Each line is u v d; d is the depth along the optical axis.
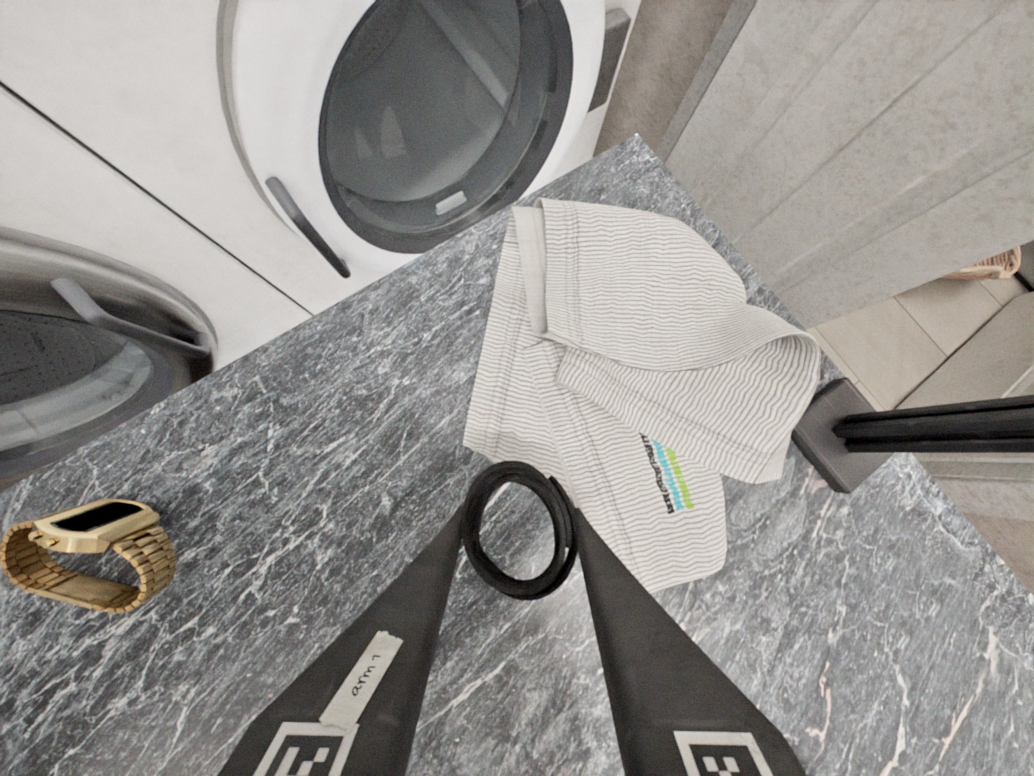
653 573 0.217
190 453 0.219
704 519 0.216
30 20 0.231
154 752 0.188
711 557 0.214
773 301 0.265
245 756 0.074
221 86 0.315
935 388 0.969
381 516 0.218
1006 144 0.313
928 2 0.304
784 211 0.498
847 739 0.209
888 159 0.380
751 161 0.497
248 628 0.202
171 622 0.200
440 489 0.223
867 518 0.236
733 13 0.478
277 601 0.205
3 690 0.189
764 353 0.221
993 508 0.704
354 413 0.230
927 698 0.216
